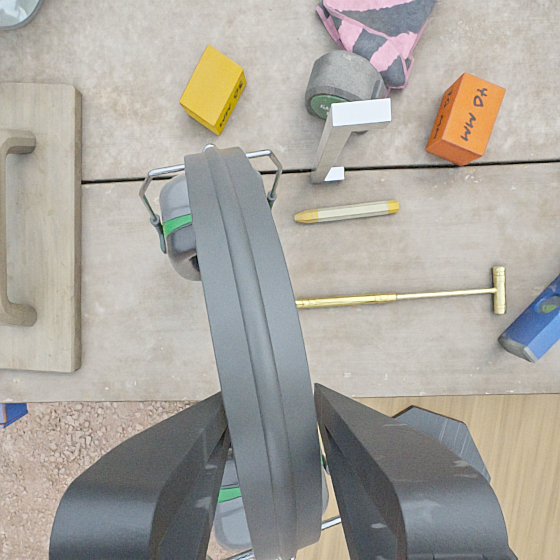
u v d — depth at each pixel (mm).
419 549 61
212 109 337
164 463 75
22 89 358
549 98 352
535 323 337
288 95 363
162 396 388
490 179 359
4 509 1259
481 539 61
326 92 300
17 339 374
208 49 334
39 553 1263
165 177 377
